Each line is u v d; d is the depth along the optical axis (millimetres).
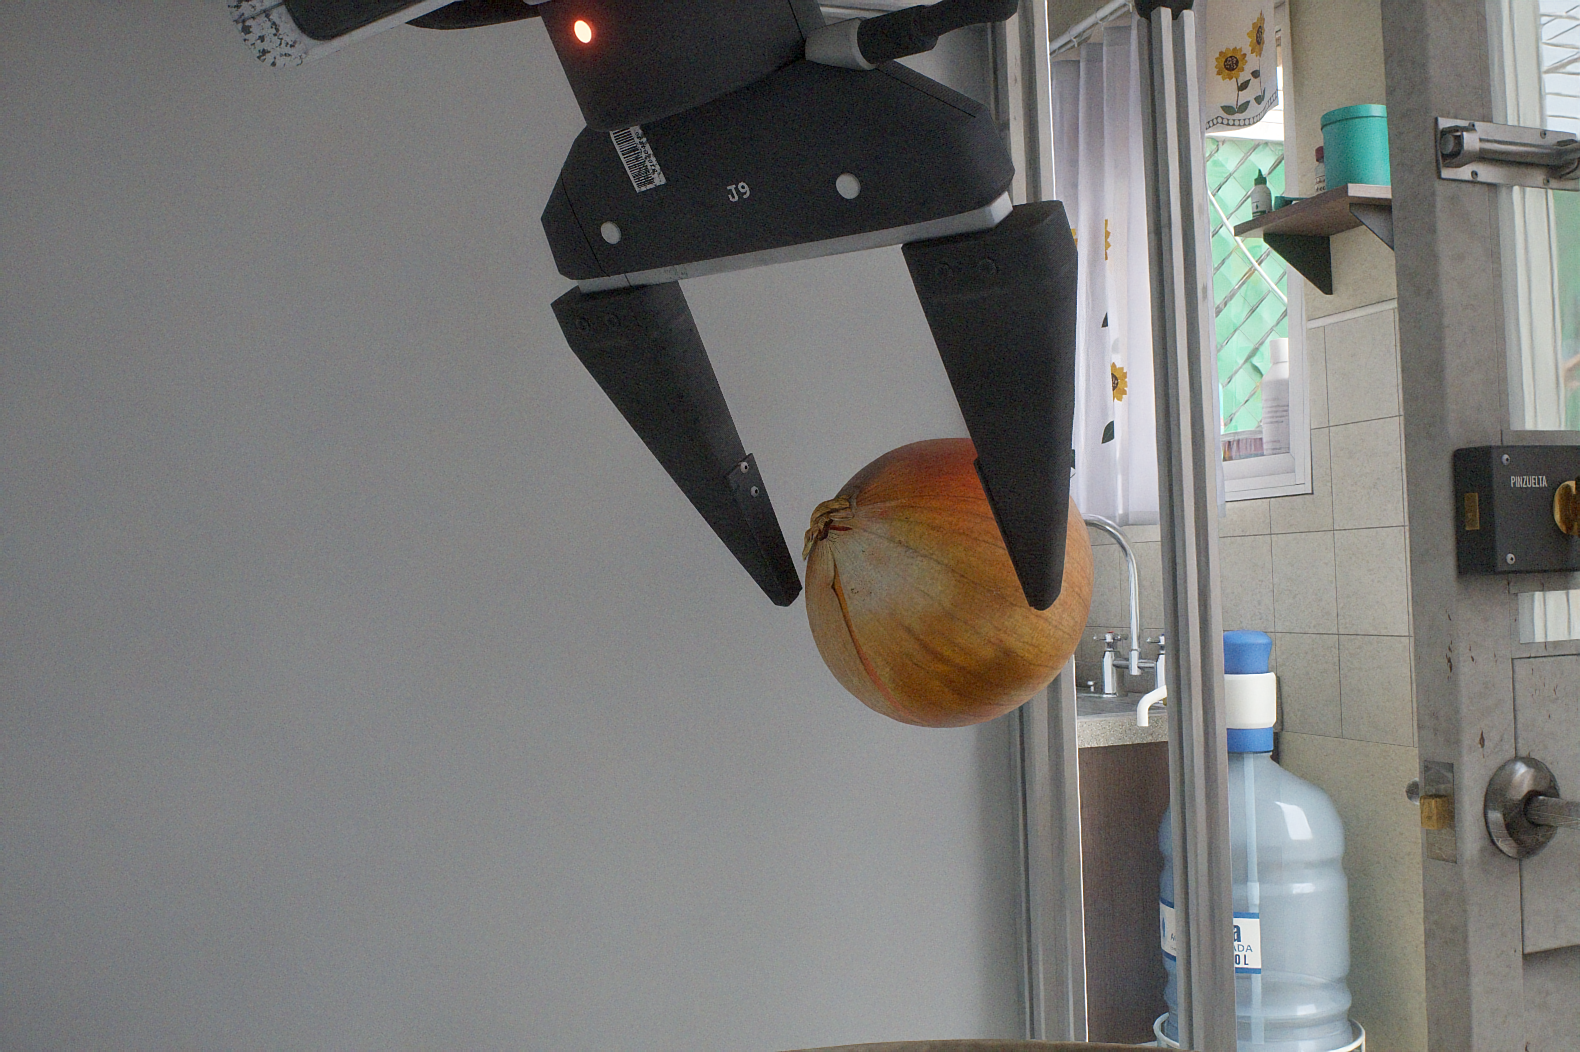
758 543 430
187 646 785
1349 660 2412
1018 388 349
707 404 416
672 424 418
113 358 778
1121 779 2483
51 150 772
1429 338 955
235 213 801
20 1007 752
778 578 435
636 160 369
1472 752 941
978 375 353
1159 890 2498
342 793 808
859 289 915
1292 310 2539
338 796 807
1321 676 2476
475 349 839
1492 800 941
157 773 778
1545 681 967
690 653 873
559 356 854
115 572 775
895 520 402
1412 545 972
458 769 828
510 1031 831
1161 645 2693
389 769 816
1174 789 737
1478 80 966
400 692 819
